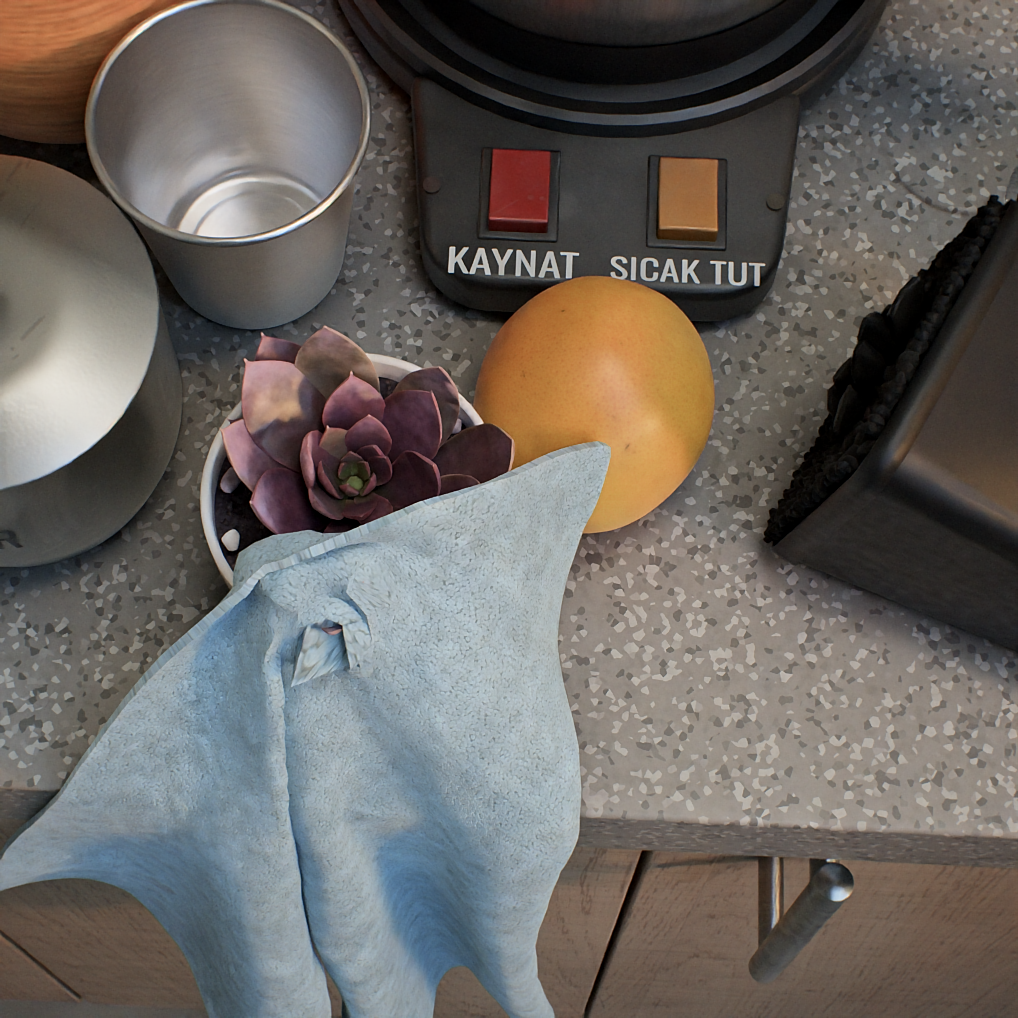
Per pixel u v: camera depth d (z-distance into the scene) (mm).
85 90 584
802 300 625
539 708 543
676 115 609
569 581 593
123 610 588
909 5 661
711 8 576
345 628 504
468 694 525
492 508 511
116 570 592
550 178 609
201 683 538
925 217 635
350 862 589
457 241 603
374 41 631
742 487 604
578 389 544
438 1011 1243
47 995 1257
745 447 608
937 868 805
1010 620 562
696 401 557
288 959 628
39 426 522
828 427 595
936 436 517
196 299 601
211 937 661
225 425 537
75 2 560
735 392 614
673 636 588
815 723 580
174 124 602
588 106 613
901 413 515
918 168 641
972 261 531
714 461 606
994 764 577
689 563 595
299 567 500
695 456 566
